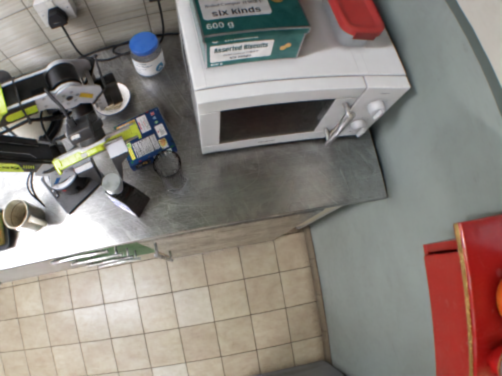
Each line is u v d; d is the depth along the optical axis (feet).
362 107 2.002
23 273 4.279
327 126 2.304
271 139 2.444
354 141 2.593
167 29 2.595
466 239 0.932
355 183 2.579
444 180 1.870
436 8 1.353
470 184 1.622
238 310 5.514
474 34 1.168
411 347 2.645
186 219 2.569
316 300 5.509
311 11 1.731
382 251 2.987
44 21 1.940
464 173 1.654
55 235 2.567
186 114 2.603
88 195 2.555
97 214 2.572
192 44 1.719
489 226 0.934
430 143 1.919
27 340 5.497
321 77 1.719
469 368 0.949
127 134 1.880
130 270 5.542
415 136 2.069
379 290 3.178
